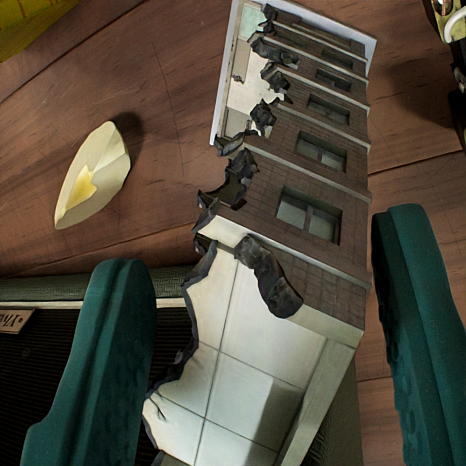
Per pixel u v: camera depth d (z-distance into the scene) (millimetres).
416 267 69
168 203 251
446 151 189
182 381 86
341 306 61
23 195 287
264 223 71
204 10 196
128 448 75
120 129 239
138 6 205
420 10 167
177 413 92
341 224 76
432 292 65
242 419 86
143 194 254
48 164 267
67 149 257
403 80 182
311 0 180
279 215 89
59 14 205
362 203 83
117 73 224
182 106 222
